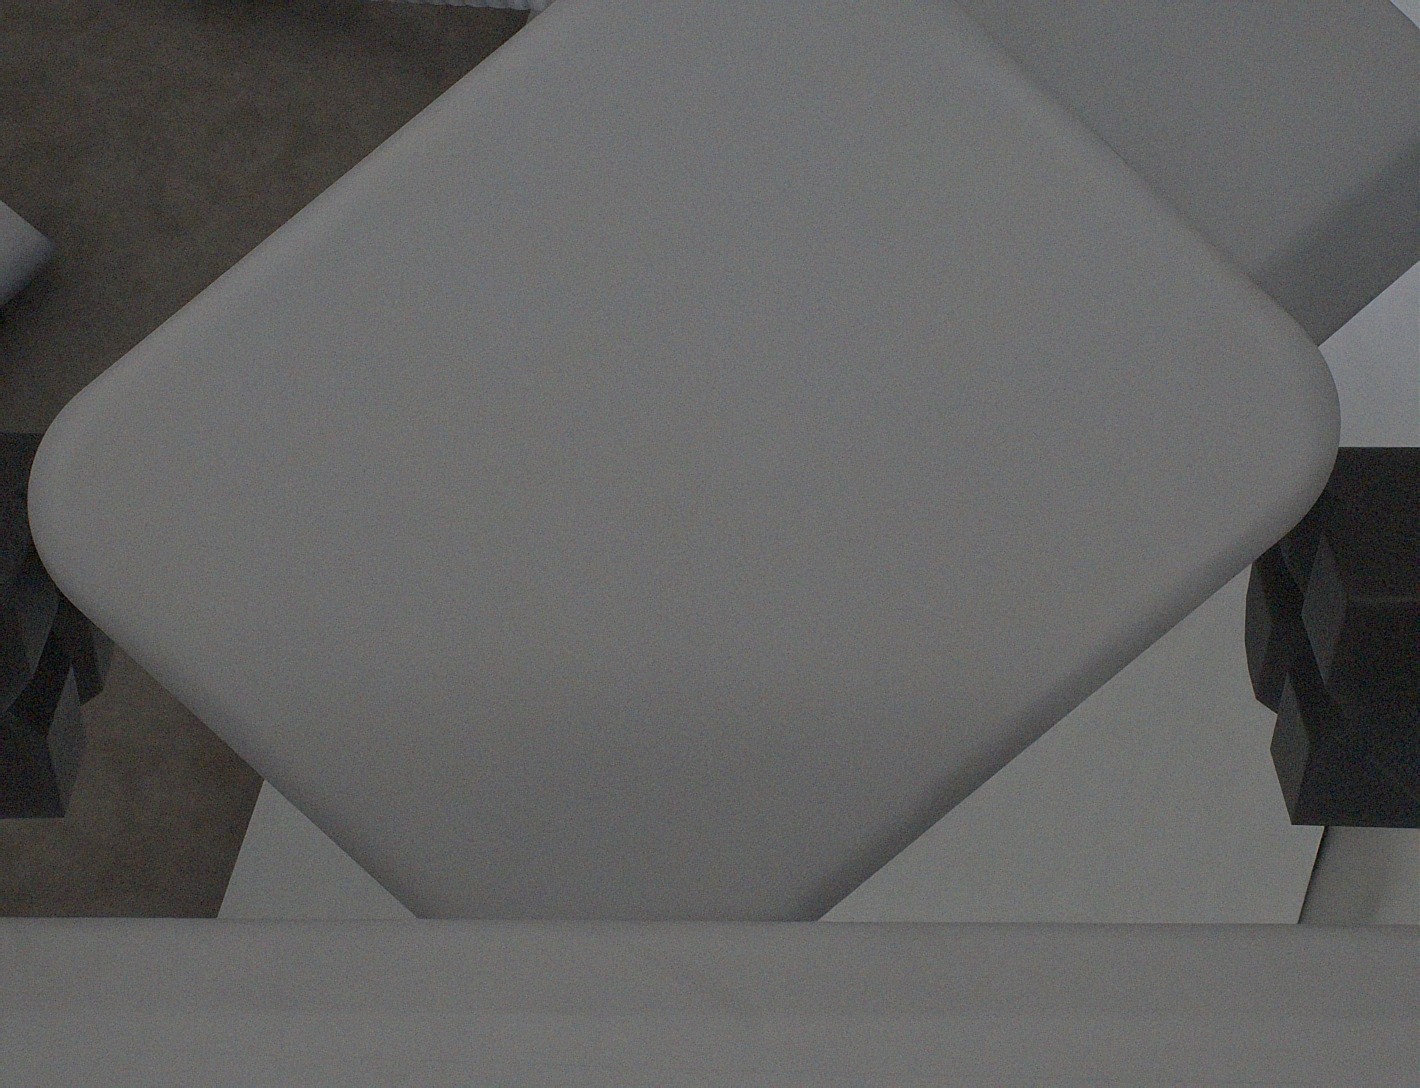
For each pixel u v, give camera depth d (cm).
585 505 12.2
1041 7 13.1
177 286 28.6
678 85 12.2
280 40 29.1
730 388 12.2
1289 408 12.3
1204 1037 8.8
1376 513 13.0
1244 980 9.1
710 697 12.2
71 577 12.2
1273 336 12.3
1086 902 27.6
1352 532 12.8
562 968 9.1
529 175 12.2
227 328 12.2
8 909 27.5
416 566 12.2
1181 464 12.3
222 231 28.7
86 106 28.9
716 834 12.3
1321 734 13.0
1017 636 12.3
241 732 12.2
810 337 12.2
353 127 29.0
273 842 27.1
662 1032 8.8
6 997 8.9
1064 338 12.3
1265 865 27.7
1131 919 27.6
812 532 12.2
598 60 12.2
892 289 12.2
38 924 9.3
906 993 9.0
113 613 12.2
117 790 27.7
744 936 9.3
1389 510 13.0
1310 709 13.2
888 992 9.0
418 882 12.2
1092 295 12.3
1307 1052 8.8
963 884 27.6
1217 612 28.1
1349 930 9.4
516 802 12.2
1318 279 13.4
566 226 12.2
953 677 12.3
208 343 12.2
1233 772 27.9
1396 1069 8.7
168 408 12.2
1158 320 12.3
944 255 12.2
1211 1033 8.8
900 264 12.2
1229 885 27.7
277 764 12.2
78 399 12.2
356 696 12.2
